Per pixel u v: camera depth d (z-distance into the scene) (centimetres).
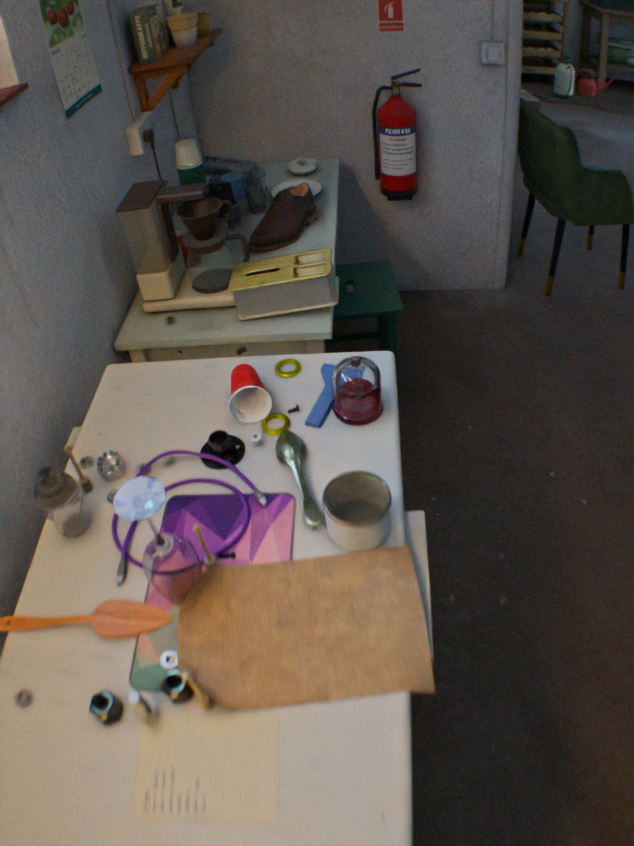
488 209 258.2
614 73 547.8
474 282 286.1
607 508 197.6
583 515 196.8
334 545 97.1
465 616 177.3
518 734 151.1
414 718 157.8
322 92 225.0
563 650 166.0
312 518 98.2
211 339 156.2
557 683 159.4
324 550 96.7
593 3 470.3
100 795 72.0
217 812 70.2
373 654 83.9
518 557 189.0
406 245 274.2
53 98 120.8
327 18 202.7
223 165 213.2
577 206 238.6
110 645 87.8
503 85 217.2
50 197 124.2
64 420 133.4
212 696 78.8
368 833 67.2
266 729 77.7
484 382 244.1
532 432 223.9
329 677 82.2
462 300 283.0
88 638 88.8
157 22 158.9
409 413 236.0
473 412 233.4
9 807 70.4
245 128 237.2
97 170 147.3
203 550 98.4
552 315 270.8
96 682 83.7
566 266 298.0
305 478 106.9
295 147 242.8
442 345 261.7
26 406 117.3
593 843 127.2
